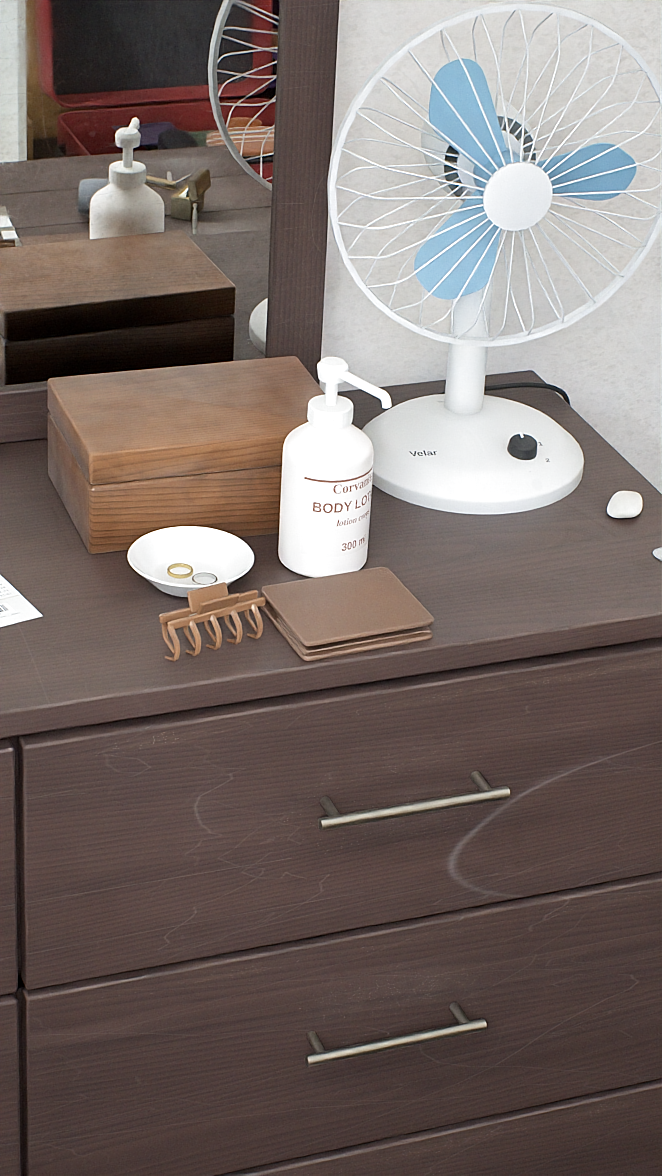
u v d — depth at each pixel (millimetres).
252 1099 2097
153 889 1955
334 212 2045
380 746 1968
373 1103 2149
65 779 1877
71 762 1872
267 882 1993
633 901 2145
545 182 2031
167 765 1904
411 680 1959
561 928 2130
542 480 2155
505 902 2104
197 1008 2029
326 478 1978
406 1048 2132
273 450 2049
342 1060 2113
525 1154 2246
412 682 1957
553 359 2437
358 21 2197
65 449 2081
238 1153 2121
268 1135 2123
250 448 2041
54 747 1860
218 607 1903
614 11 2281
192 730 1897
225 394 2108
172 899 1967
